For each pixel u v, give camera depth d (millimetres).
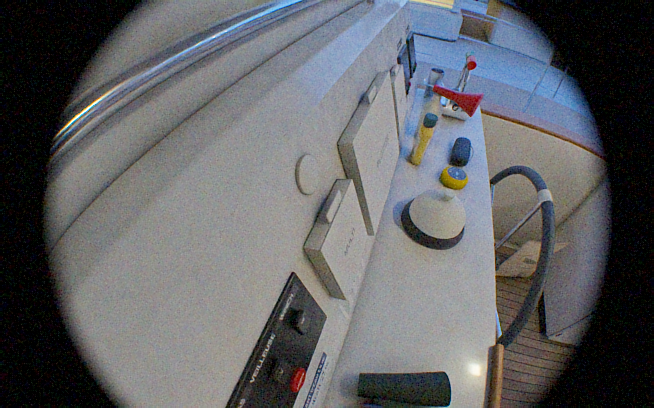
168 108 227
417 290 555
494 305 534
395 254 611
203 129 236
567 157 1134
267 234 248
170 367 159
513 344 1306
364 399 423
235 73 302
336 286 367
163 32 191
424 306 532
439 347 480
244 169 227
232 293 211
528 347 1290
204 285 184
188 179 197
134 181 190
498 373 427
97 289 138
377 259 601
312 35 430
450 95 742
